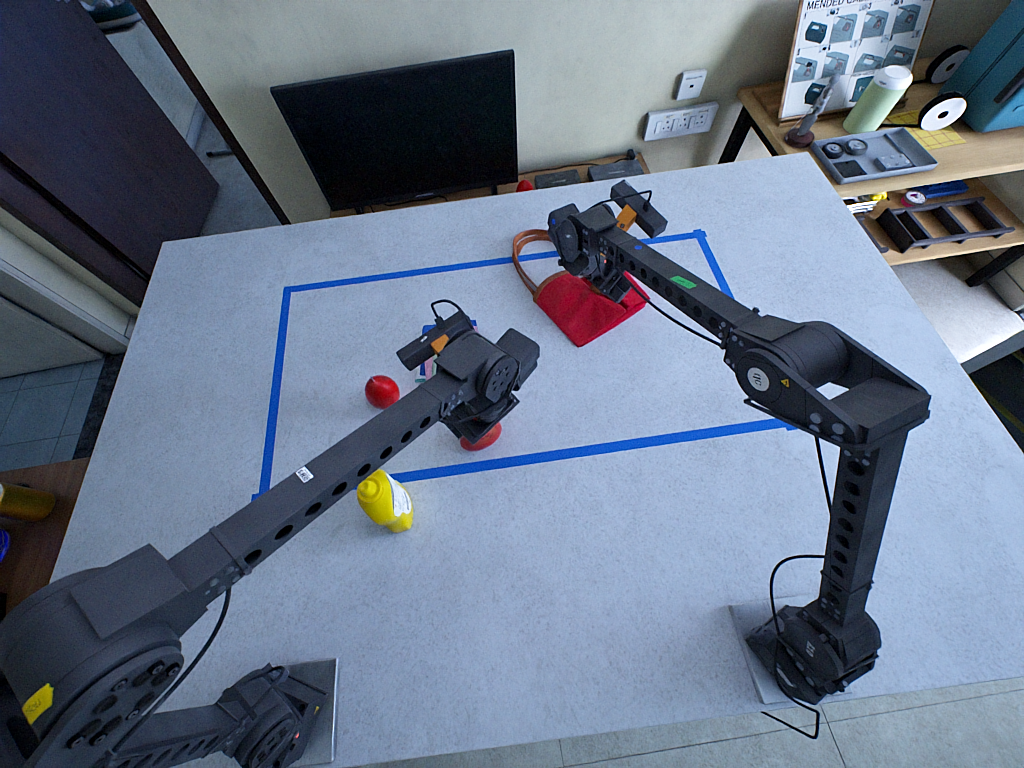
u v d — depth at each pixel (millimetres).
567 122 1568
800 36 1289
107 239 1890
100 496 871
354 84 1223
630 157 1645
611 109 1549
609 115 1568
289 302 1071
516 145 1463
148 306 1097
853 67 1345
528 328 987
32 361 2018
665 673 673
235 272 1131
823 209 1092
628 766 1277
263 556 328
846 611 485
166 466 891
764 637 621
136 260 2030
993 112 1263
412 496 828
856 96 1388
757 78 1527
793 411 398
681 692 661
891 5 1270
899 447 369
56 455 1878
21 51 1590
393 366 965
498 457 852
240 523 317
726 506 781
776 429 840
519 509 803
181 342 1037
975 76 1292
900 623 682
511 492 819
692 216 1112
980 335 1841
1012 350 1270
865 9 1269
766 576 725
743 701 651
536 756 1302
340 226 1183
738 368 444
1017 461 782
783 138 1385
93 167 1843
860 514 408
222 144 2848
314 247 1153
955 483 772
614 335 963
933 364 880
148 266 2095
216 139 2879
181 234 2315
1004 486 764
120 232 1954
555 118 1548
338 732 667
